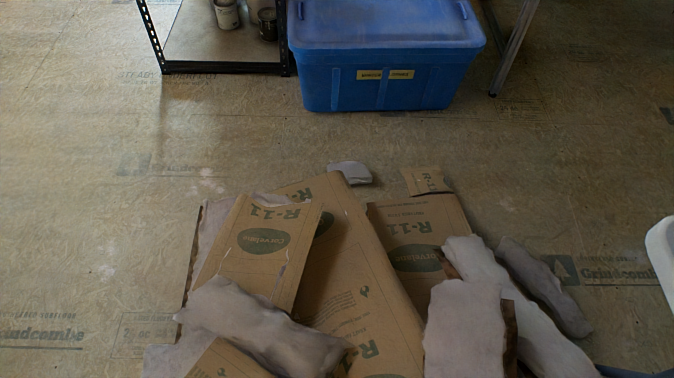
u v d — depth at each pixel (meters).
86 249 1.470
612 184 1.716
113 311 1.346
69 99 1.902
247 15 2.189
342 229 1.330
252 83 2.001
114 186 1.630
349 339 1.105
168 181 1.652
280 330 1.036
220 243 1.222
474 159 1.769
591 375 0.952
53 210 1.558
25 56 2.071
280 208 1.284
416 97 1.844
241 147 1.766
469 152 1.791
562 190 1.689
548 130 1.884
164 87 1.966
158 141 1.771
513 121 1.909
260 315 1.049
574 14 2.450
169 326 1.325
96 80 1.982
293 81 2.018
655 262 0.712
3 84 1.949
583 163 1.777
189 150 1.748
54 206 1.568
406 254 1.402
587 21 2.413
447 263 1.346
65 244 1.478
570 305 1.333
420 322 1.080
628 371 0.904
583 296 1.427
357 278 1.215
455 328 0.979
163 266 1.443
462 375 0.891
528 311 1.116
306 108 1.889
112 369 1.244
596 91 2.053
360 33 1.605
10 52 2.087
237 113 1.881
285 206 1.288
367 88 1.779
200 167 1.698
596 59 2.204
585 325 1.329
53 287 1.385
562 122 1.917
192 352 1.123
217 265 1.187
